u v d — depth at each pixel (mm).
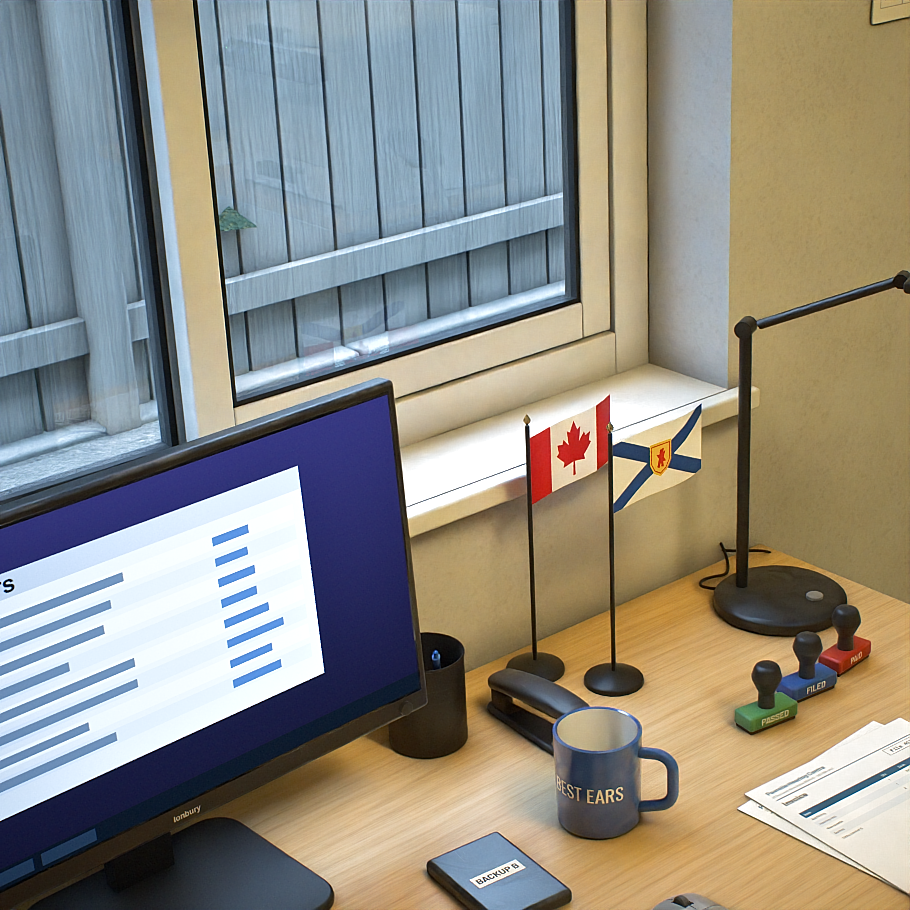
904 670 1930
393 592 1636
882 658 1956
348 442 1567
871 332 2276
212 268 1800
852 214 2189
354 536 1592
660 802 1668
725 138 2026
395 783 1774
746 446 2016
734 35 1979
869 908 1560
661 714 1870
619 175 2109
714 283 2101
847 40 2097
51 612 1403
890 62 2156
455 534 1919
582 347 2147
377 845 1679
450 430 2051
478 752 1819
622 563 2099
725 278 2085
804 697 1878
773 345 2163
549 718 1809
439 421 2037
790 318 1938
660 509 2116
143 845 1617
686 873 1617
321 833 1701
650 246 2169
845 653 1929
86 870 1473
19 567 1376
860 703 1872
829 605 2033
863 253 2223
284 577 1549
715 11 1986
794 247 2139
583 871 1627
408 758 1815
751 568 2127
